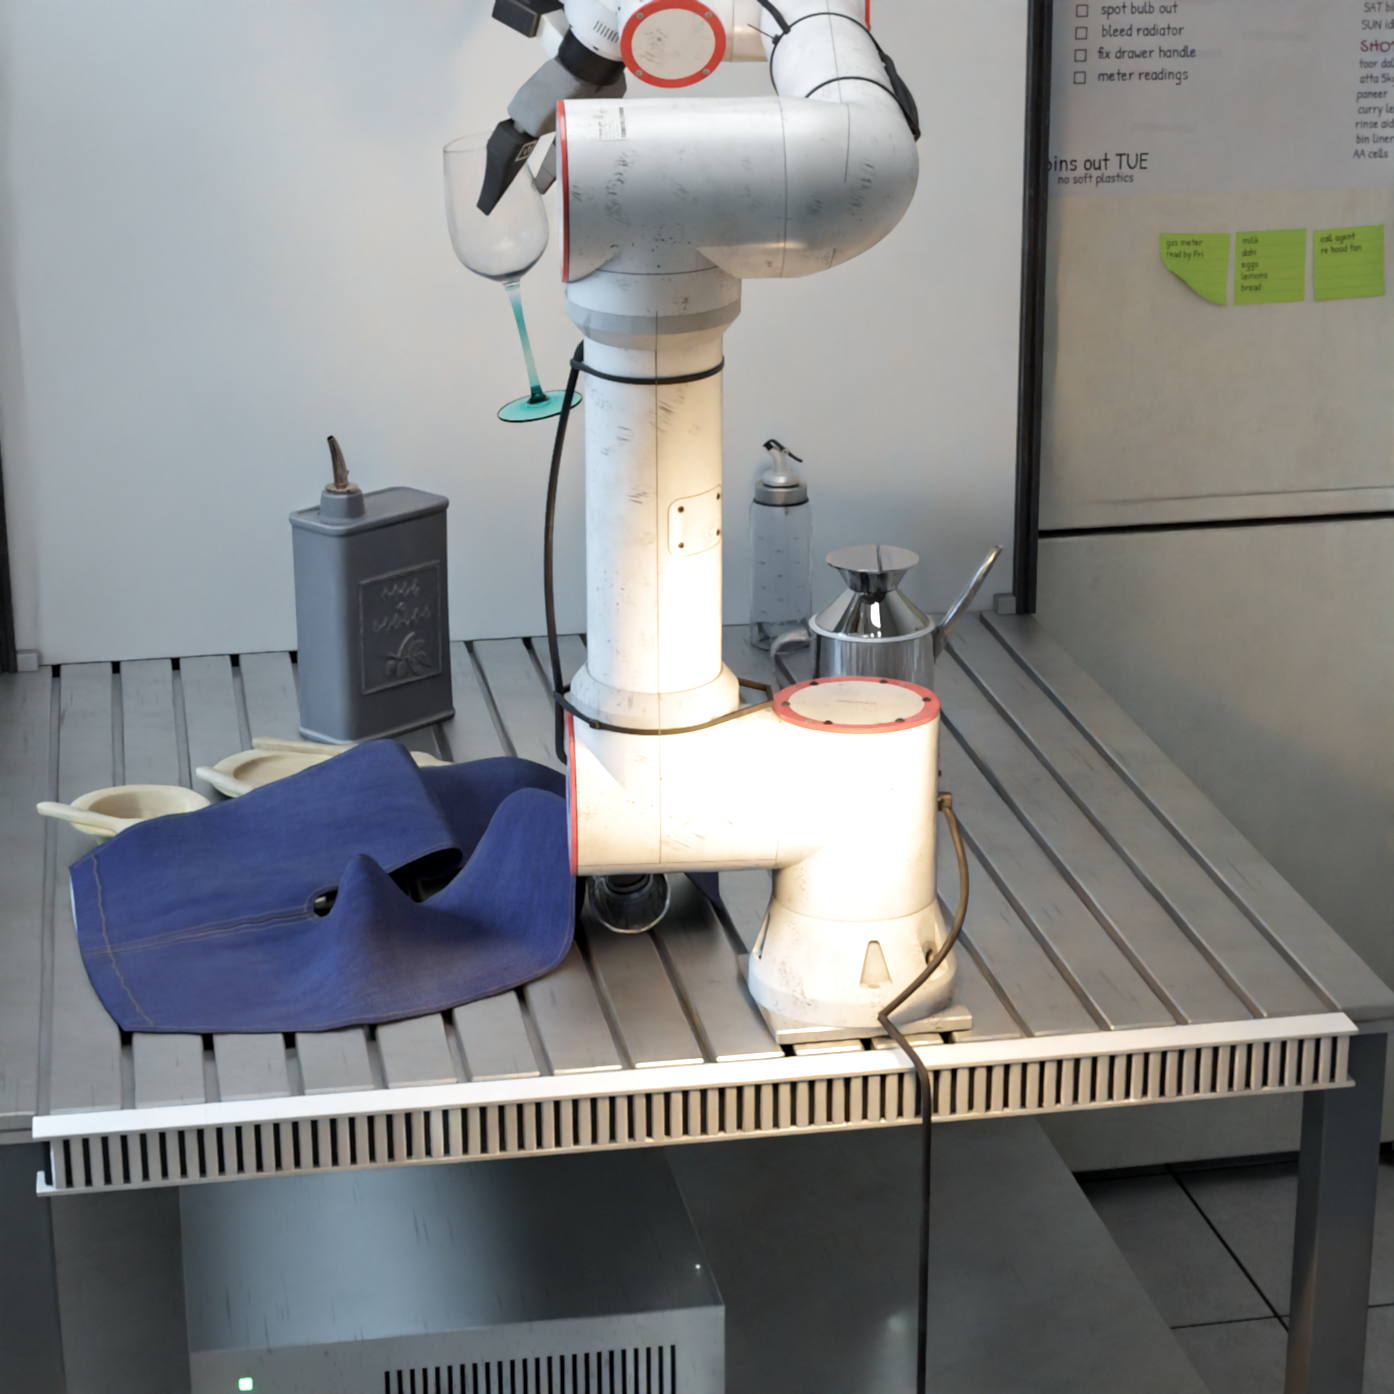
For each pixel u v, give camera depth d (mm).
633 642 2143
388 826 2510
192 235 2944
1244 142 3218
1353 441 3342
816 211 2021
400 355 3012
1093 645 3360
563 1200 2750
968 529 3165
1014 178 3061
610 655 2156
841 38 2227
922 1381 2226
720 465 2128
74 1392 2758
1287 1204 3575
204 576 3046
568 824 2259
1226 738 3422
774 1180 3130
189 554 3037
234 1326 2547
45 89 2880
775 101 2041
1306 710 3429
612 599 2138
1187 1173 3650
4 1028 2253
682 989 2324
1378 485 3363
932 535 3160
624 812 2176
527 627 3118
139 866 2483
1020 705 2914
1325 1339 2369
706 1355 2588
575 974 2339
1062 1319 2868
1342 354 3310
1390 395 3334
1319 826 3476
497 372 3034
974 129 3039
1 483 2965
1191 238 3239
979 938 2398
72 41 2871
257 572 3054
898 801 2192
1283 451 3331
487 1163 2817
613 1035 2266
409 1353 2541
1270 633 3393
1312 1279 2354
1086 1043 2226
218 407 2998
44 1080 2200
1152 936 2399
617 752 2165
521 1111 2157
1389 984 3554
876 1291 2919
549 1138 2163
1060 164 3189
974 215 3066
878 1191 3106
